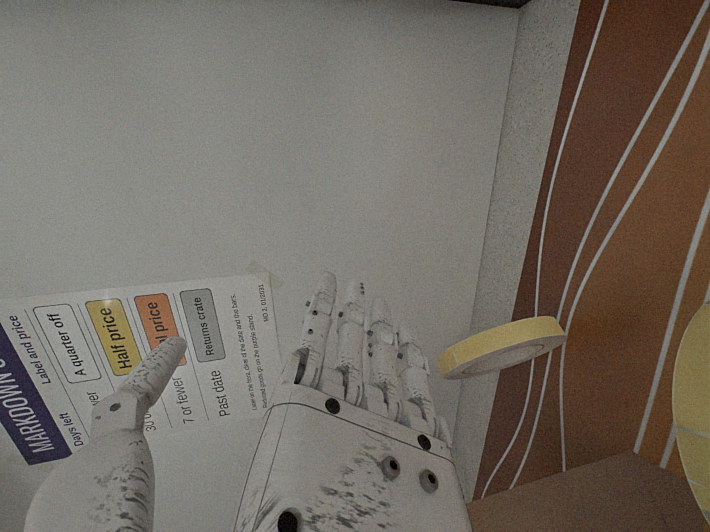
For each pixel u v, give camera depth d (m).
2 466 0.320
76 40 0.216
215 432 0.375
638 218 0.208
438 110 0.300
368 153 0.298
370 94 0.278
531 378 0.321
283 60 0.252
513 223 0.324
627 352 0.225
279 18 0.241
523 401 0.336
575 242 0.256
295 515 0.070
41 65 0.216
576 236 0.254
